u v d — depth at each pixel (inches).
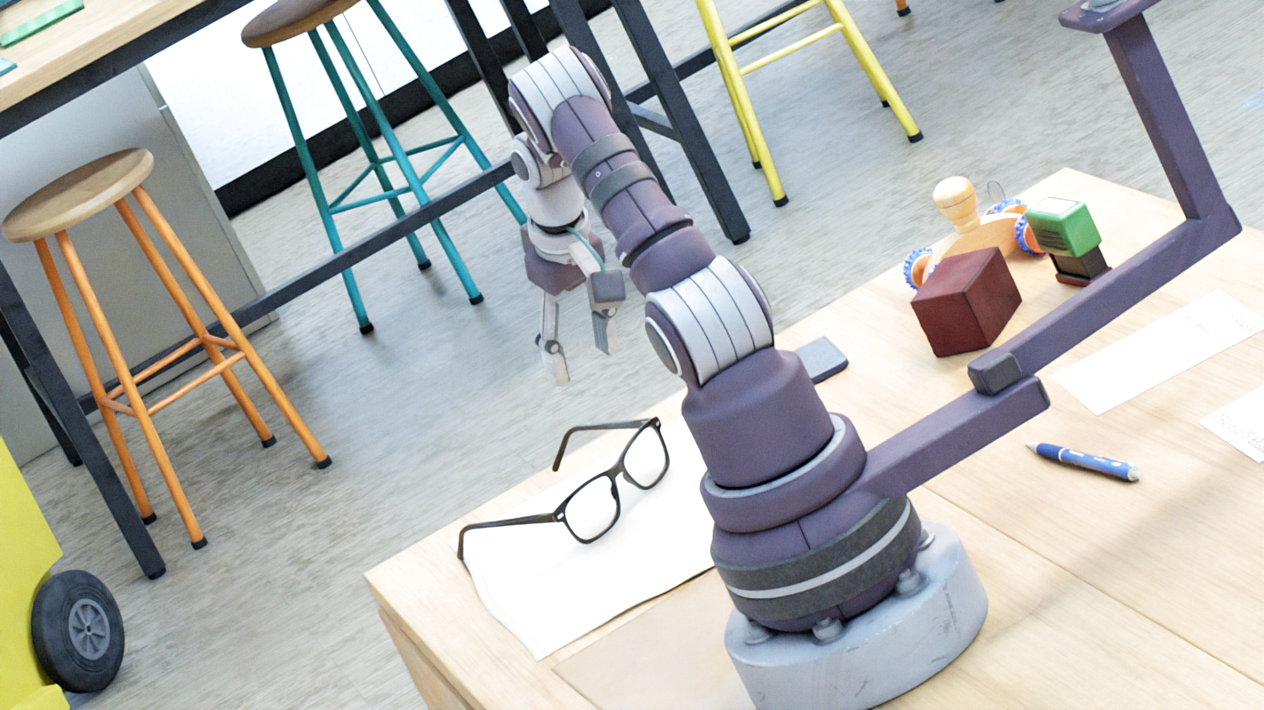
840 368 103.55
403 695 187.58
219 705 199.06
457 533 106.40
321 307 265.60
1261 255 96.45
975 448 83.27
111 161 230.55
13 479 210.52
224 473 238.80
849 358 104.30
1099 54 232.45
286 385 251.05
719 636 90.22
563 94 85.85
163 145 264.39
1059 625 81.63
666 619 92.85
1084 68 231.23
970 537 88.51
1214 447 86.53
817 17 274.85
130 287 264.88
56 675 207.60
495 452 216.58
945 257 104.82
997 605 84.18
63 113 262.14
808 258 222.34
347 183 297.33
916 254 105.96
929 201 221.37
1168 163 85.71
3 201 261.66
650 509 100.60
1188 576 80.79
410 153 256.69
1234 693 74.74
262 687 198.49
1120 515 85.52
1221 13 228.18
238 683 200.86
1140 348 94.40
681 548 96.75
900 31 260.10
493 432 220.23
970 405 83.79
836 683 82.19
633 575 96.60
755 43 276.49
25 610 208.06
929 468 83.04
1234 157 202.77
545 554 101.14
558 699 91.39
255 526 225.31
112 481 223.40
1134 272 84.95
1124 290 84.83
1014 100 232.04
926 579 82.97
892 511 82.79
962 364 99.57
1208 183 85.63
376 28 304.31
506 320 240.52
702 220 240.34
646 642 92.07
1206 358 91.70
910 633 81.91
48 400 243.76
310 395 246.04
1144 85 84.91
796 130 249.40
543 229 95.20
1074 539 85.51
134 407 225.59
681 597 93.73
